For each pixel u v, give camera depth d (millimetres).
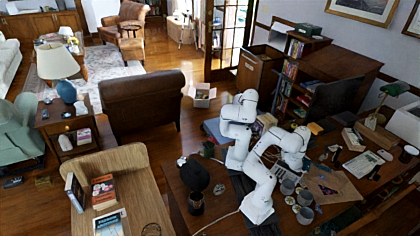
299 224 1126
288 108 2726
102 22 5028
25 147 2068
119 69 4259
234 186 1261
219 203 1206
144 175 1285
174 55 4968
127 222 1026
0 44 3809
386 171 1439
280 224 1122
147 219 1073
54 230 1783
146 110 2411
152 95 2264
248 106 1026
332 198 1256
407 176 1871
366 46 2187
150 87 2051
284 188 1228
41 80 3788
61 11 4807
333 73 2073
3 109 1648
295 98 2578
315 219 1151
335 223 1455
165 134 2806
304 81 2566
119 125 2405
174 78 2133
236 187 1246
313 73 2232
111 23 5140
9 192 2036
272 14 3218
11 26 4565
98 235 939
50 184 2099
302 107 2463
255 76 3107
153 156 2496
